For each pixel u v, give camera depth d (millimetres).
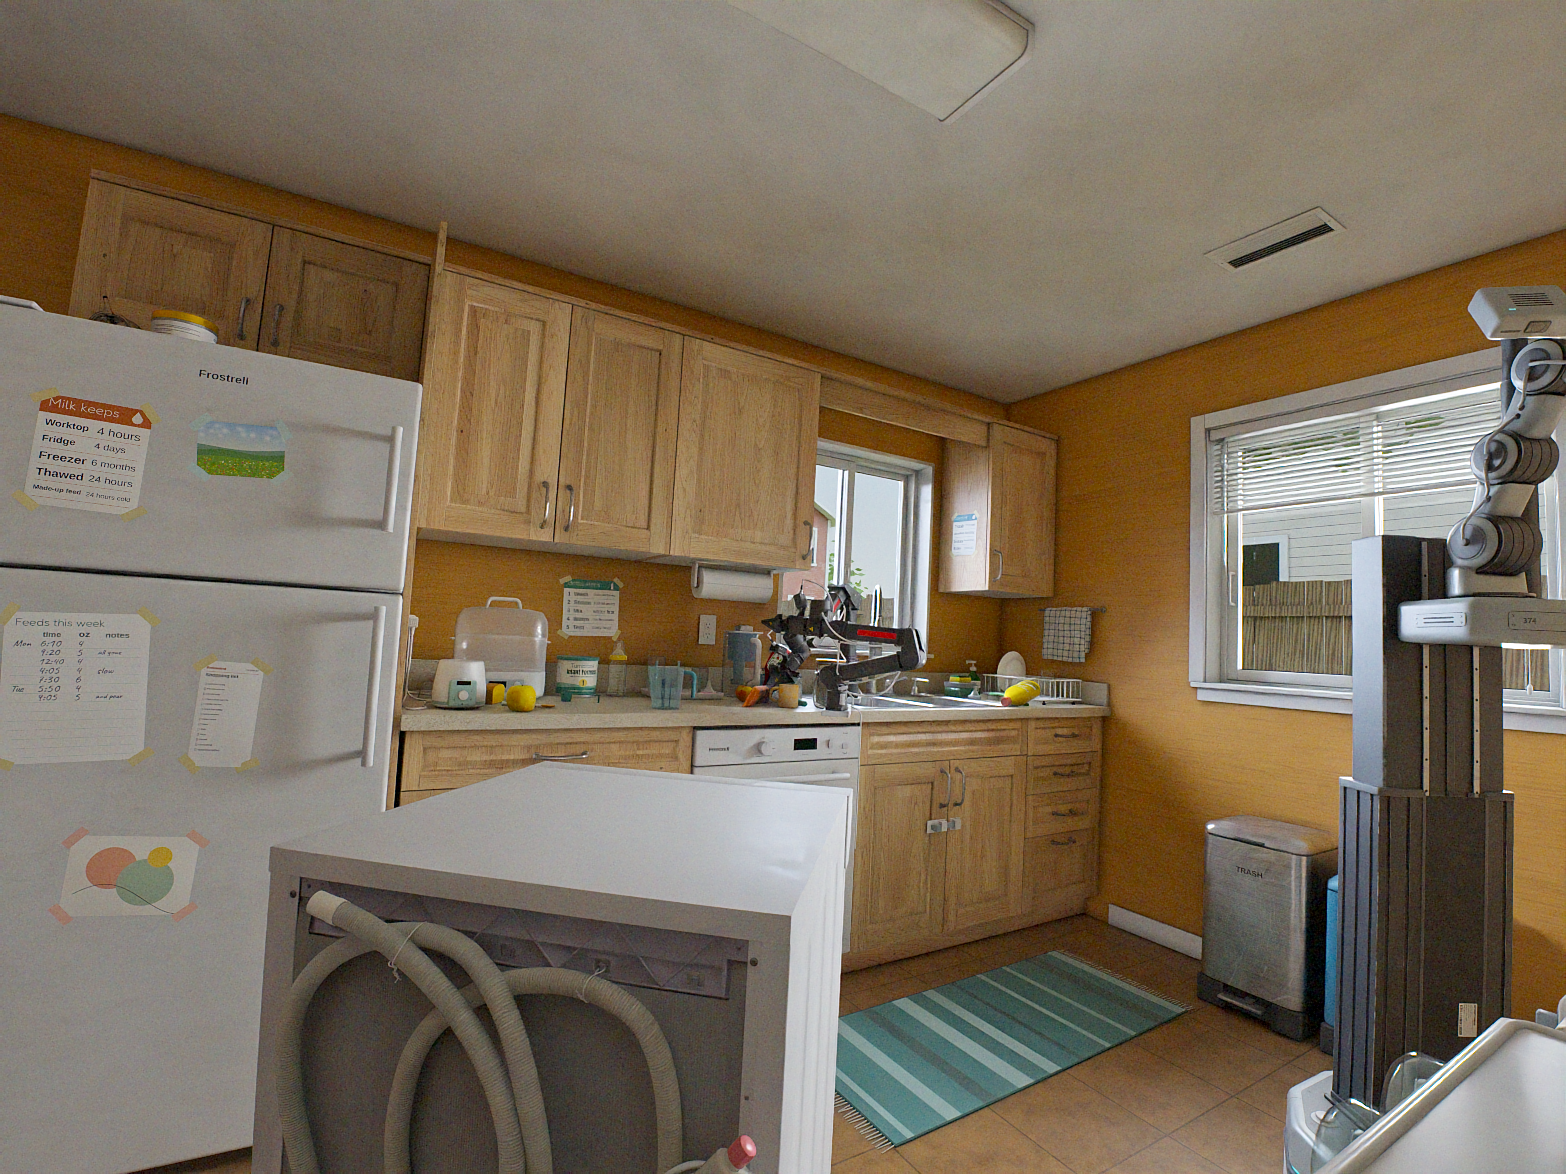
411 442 1605
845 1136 1612
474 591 2356
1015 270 2391
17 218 1787
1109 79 1551
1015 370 3261
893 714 2446
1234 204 1958
